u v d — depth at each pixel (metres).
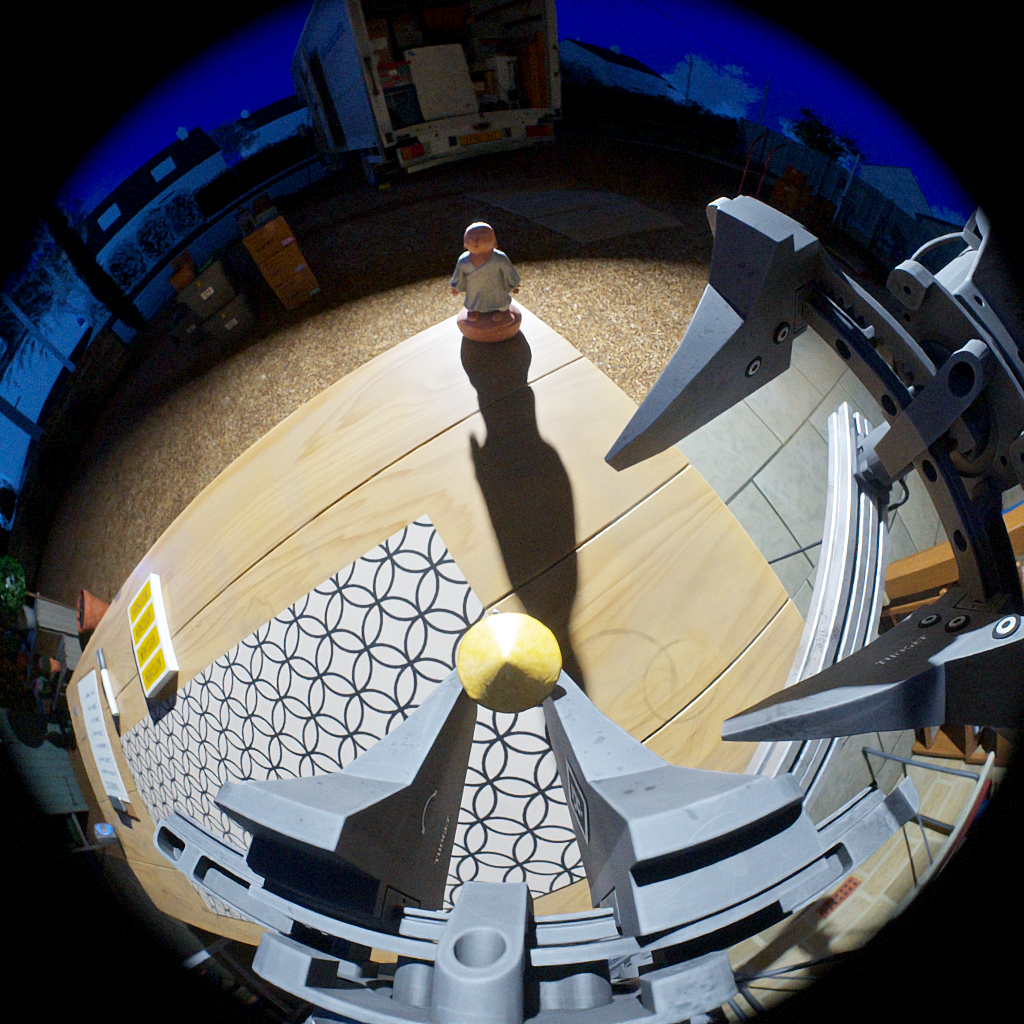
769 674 0.212
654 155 3.317
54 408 1.382
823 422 1.136
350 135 1.929
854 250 2.310
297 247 1.388
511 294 1.514
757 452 1.103
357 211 2.515
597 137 4.081
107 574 1.163
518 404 0.321
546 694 0.073
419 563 0.271
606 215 1.892
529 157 2.972
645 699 0.221
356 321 1.566
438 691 0.081
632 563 0.259
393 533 0.284
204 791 0.184
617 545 0.266
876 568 0.194
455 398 0.330
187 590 0.278
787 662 0.213
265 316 1.797
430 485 0.297
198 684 0.236
